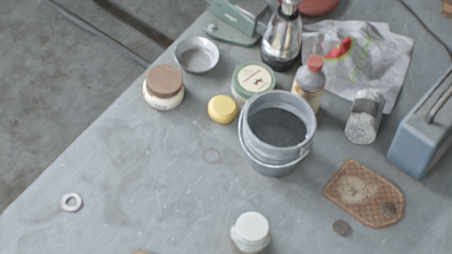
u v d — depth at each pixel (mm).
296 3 2151
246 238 1963
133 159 2152
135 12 3621
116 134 2184
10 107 3336
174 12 3639
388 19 2451
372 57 2346
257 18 2316
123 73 3461
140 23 3594
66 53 3486
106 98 3394
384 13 2461
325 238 2089
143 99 2244
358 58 2328
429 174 2205
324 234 2094
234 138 2208
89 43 3520
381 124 2269
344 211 2130
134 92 2253
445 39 2432
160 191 2114
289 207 2123
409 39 2418
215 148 2189
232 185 2140
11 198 3143
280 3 2434
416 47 2409
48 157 3241
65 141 3282
